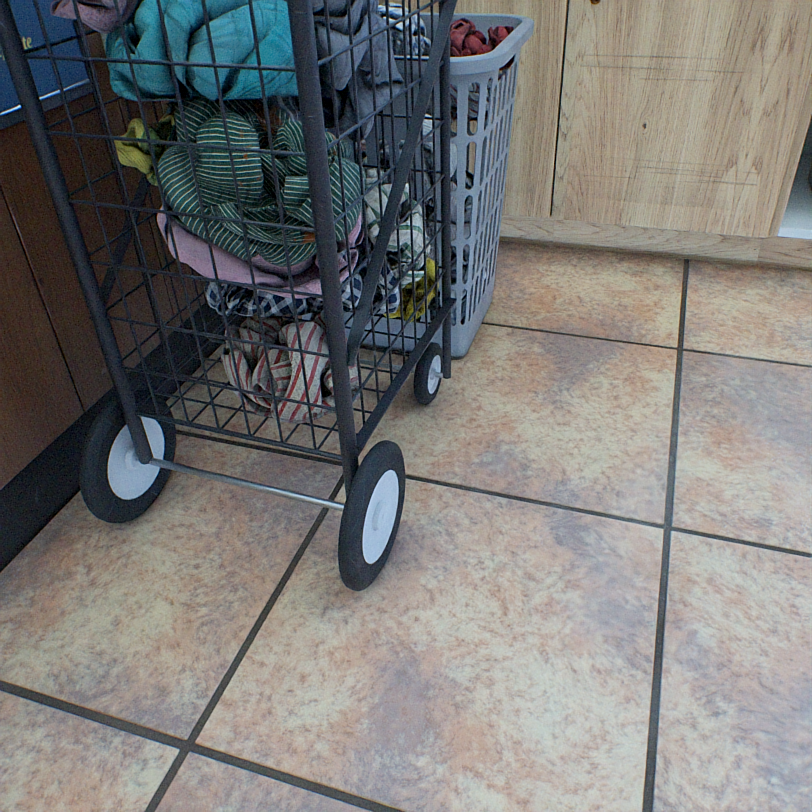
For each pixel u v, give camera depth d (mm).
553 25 1342
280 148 724
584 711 770
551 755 734
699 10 1259
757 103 1311
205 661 836
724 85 1311
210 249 736
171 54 630
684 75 1322
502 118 1159
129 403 915
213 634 864
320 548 964
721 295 1453
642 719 761
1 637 872
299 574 931
